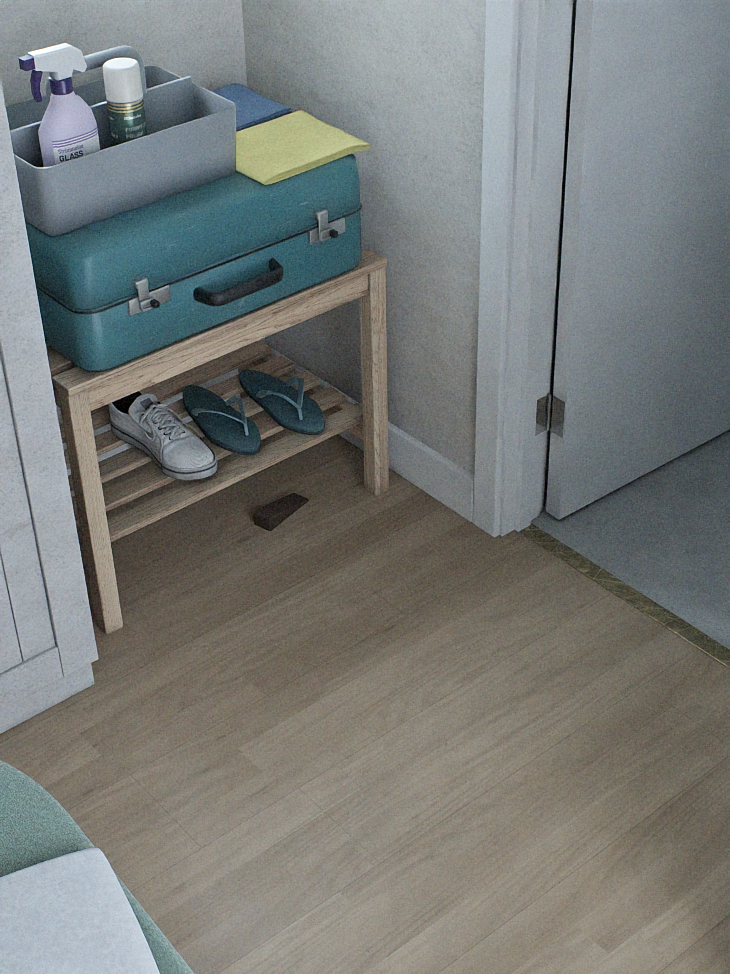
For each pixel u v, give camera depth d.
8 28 2.494
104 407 2.884
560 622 2.601
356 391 2.991
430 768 2.332
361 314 2.698
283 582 2.704
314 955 2.057
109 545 2.508
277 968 2.041
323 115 2.712
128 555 2.777
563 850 2.195
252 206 2.382
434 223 2.587
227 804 2.281
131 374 2.384
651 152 2.498
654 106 2.449
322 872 2.172
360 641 2.572
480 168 2.438
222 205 2.351
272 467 2.995
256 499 2.909
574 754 2.349
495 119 2.342
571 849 2.197
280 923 2.101
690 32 2.421
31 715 2.435
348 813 2.261
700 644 2.543
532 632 2.581
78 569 2.312
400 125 2.553
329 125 2.565
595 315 2.605
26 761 2.362
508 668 2.510
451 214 2.541
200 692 2.479
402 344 2.803
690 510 2.851
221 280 2.404
